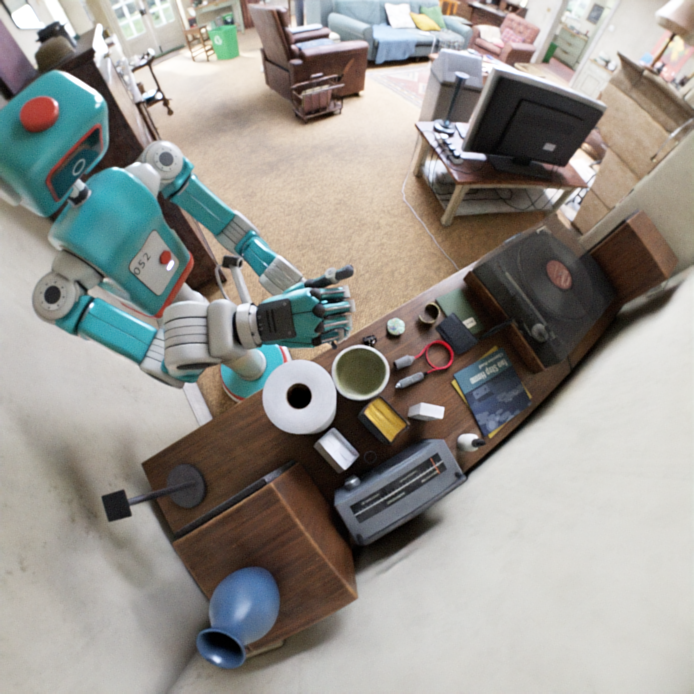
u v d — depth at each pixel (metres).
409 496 0.492
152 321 1.354
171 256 0.509
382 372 0.661
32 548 0.250
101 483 0.506
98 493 0.479
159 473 0.629
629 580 0.137
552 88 0.898
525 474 0.467
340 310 0.241
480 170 1.413
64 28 0.319
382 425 0.543
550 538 0.273
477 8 2.971
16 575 0.195
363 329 0.742
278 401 0.460
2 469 0.271
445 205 1.731
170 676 0.297
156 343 0.384
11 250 0.459
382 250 1.748
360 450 0.659
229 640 0.200
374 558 0.532
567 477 0.359
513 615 0.202
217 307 0.239
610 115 1.038
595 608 0.140
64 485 0.397
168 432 0.959
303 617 0.297
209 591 0.303
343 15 2.163
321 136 2.103
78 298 0.327
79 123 0.178
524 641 0.162
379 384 0.656
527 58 2.543
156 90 2.130
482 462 0.670
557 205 1.745
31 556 0.240
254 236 0.537
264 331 0.243
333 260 1.721
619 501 0.230
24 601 0.181
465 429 0.673
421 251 1.754
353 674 0.230
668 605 0.088
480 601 0.253
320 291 0.231
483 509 0.460
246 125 2.177
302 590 0.310
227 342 0.236
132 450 0.694
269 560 0.321
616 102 0.940
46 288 0.289
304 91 1.922
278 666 0.292
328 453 0.601
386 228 1.801
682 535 0.123
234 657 0.171
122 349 0.357
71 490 0.408
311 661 0.283
